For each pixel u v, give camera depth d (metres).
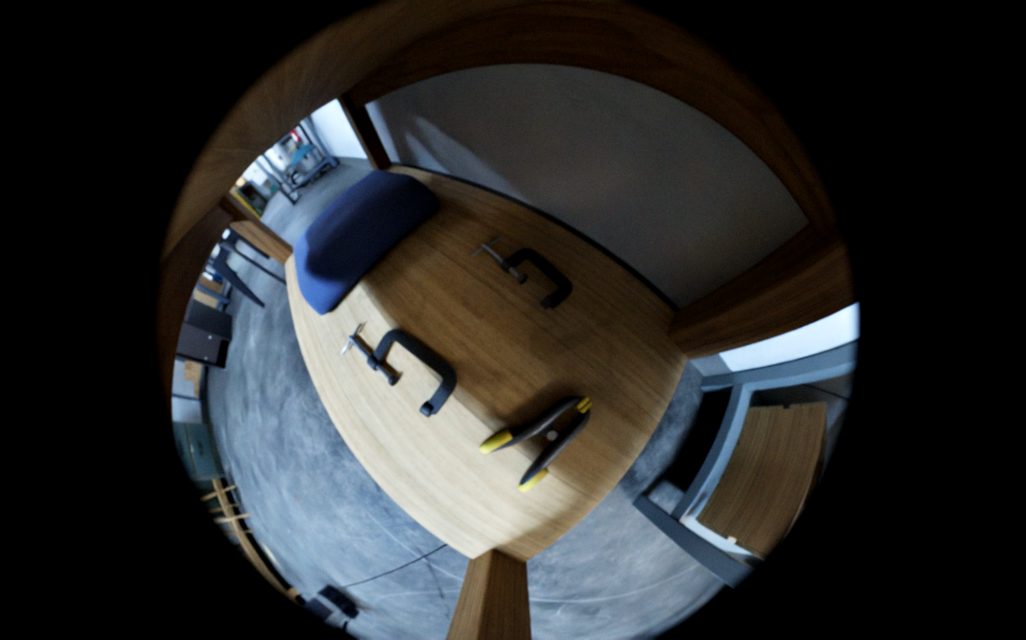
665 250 0.238
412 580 0.164
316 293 0.247
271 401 0.336
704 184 0.112
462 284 0.299
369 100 0.185
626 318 0.271
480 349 0.265
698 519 0.107
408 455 0.217
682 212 0.168
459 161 0.381
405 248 0.333
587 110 0.136
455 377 0.246
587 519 0.251
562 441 0.202
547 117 0.178
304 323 0.295
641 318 0.270
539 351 0.261
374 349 0.270
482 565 0.127
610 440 0.215
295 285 0.337
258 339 0.422
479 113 0.221
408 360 0.263
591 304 0.281
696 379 0.332
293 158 0.584
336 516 0.228
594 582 0.154
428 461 0.215
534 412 0.236
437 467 0.212
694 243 0.184
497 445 0.203
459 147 0.334
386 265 0.323
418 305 0.291
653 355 0.250
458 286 0.298
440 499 0.194
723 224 0.125
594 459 0.208
